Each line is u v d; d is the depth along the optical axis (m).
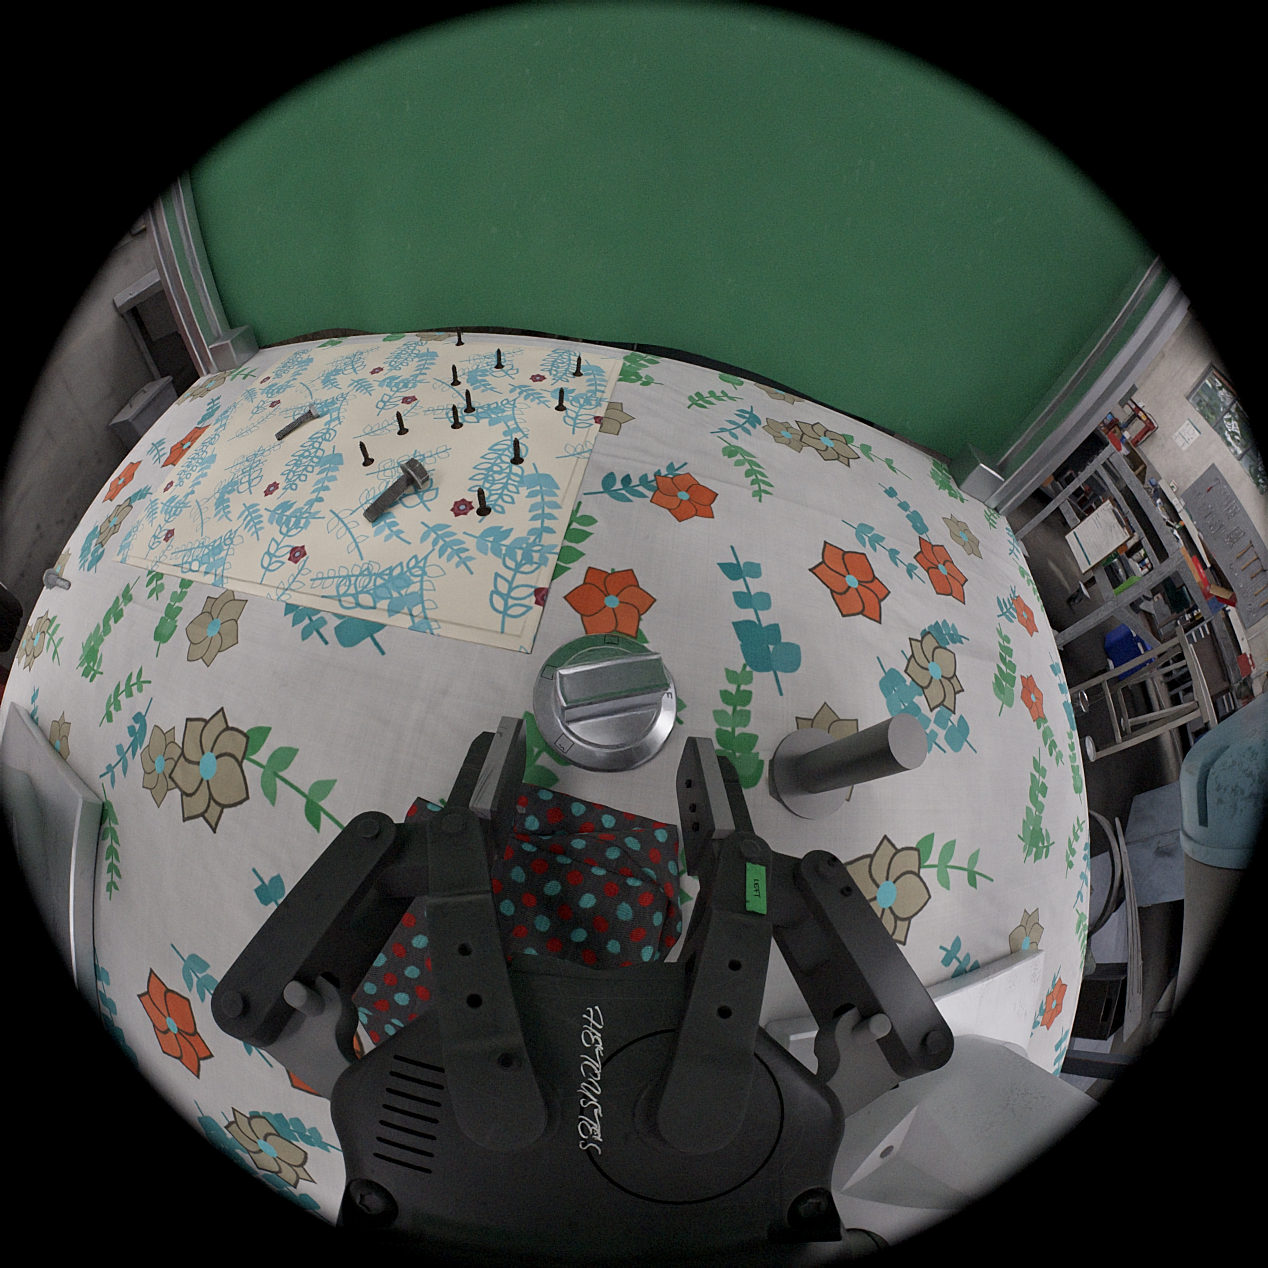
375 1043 0.081
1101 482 1.745
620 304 0.256
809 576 0.202
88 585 0.116
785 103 0.094
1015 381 0.223
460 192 0.164
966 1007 0.097
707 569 0.192
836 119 0.095
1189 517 1.624
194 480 0.165
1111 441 1.484
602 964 0.101
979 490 0.287
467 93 0.088
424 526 0.175
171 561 0.139
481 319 0.273
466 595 0.163
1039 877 0.145
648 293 0.250
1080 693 0.914
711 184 0.164
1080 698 0.919
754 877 0.077
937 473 0.297
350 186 0.134
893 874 0.140
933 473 0.294
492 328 0.567
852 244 0.178
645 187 0.167
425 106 0.089
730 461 0.233
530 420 0.219
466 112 0.103
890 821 0.151
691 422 0.246
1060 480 2.415
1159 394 1.669
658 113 0.113
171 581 0.137
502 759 0.100
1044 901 0.138
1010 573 0.257
